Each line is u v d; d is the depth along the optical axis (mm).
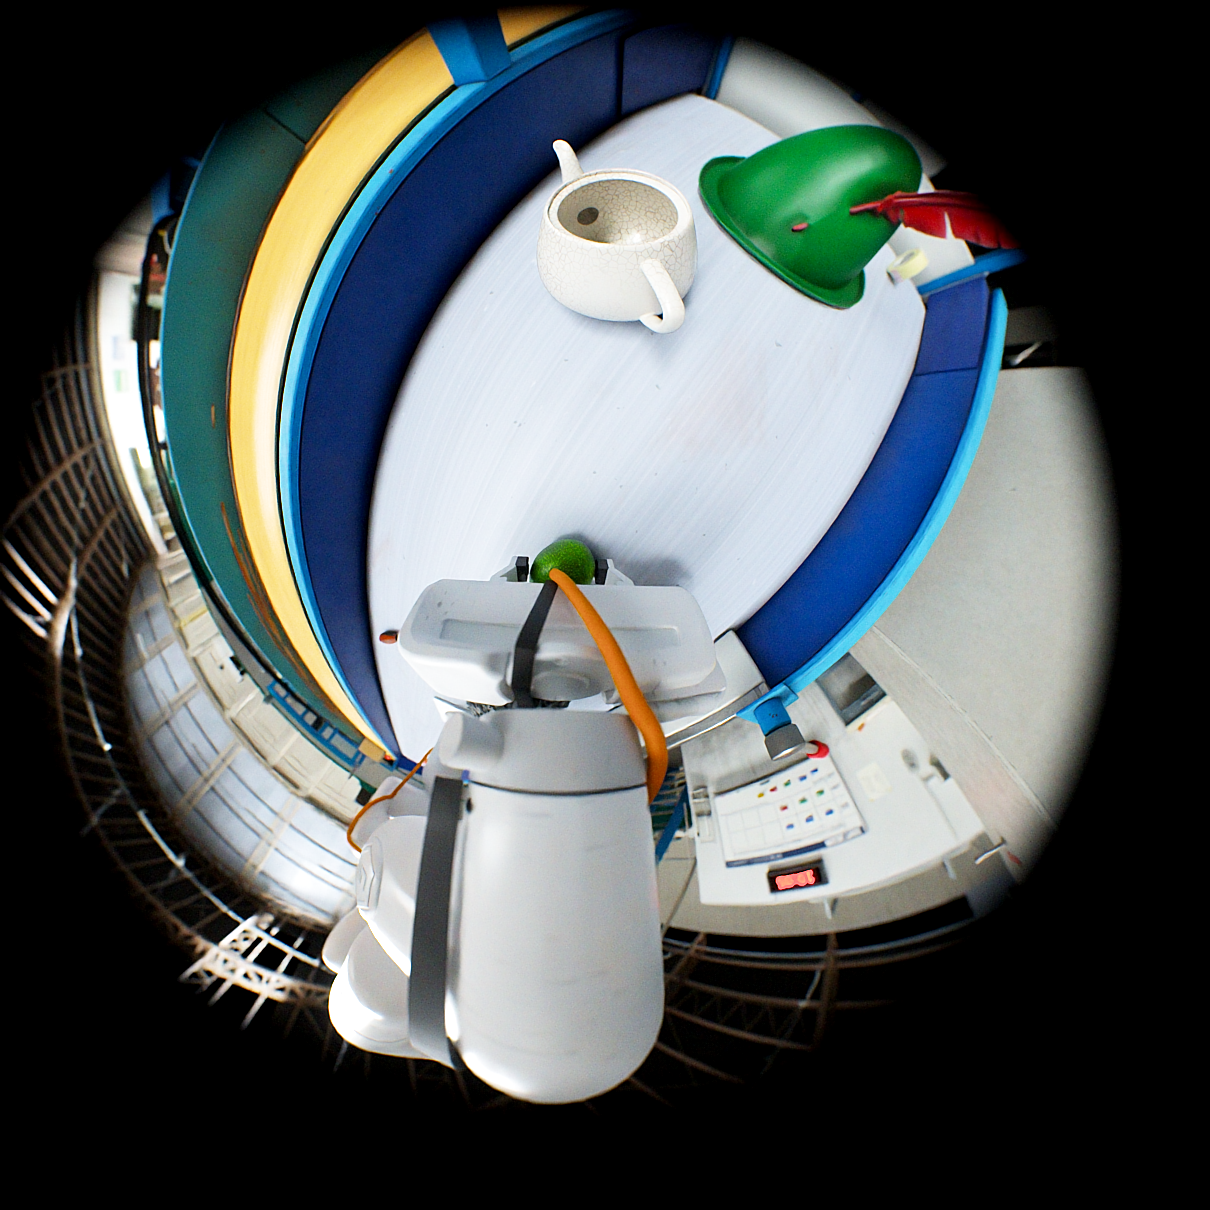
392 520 237
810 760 842
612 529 206
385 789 223
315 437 108
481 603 128
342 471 163
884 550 79
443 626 114
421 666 88
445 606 124
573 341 130
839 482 126
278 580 186
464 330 128
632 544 210
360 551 263
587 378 146
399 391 160
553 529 215
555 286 81
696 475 170
